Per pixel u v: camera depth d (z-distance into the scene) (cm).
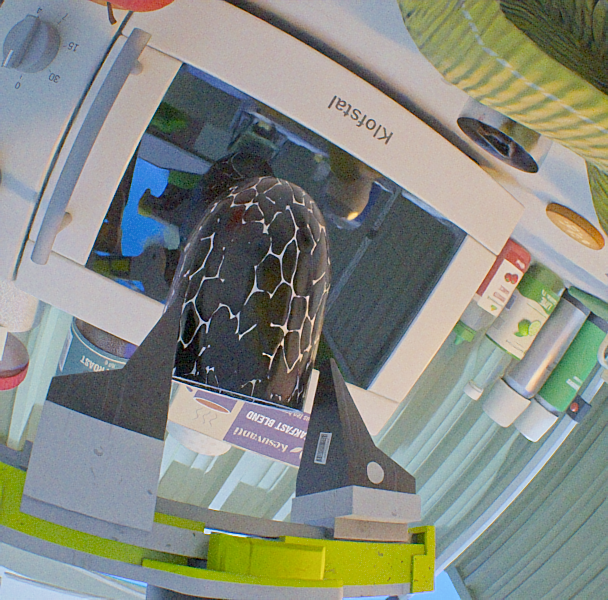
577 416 95.3
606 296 50.8
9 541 8.6
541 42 10.7
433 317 35.5
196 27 23.9
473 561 139.7
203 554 11.0
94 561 9.8
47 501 9.1
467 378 111.7
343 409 17.7
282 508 114.2
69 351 33.4
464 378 111.5
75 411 10.8
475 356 106.2
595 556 97.3
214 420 38.2
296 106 27.2
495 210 32.9
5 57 19.0
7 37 19.2
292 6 23.3
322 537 14.9
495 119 17.0
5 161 24.3
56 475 9.6
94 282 29.0
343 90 27.3
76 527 9.4
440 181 31.1
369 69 28.8
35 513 8.9
